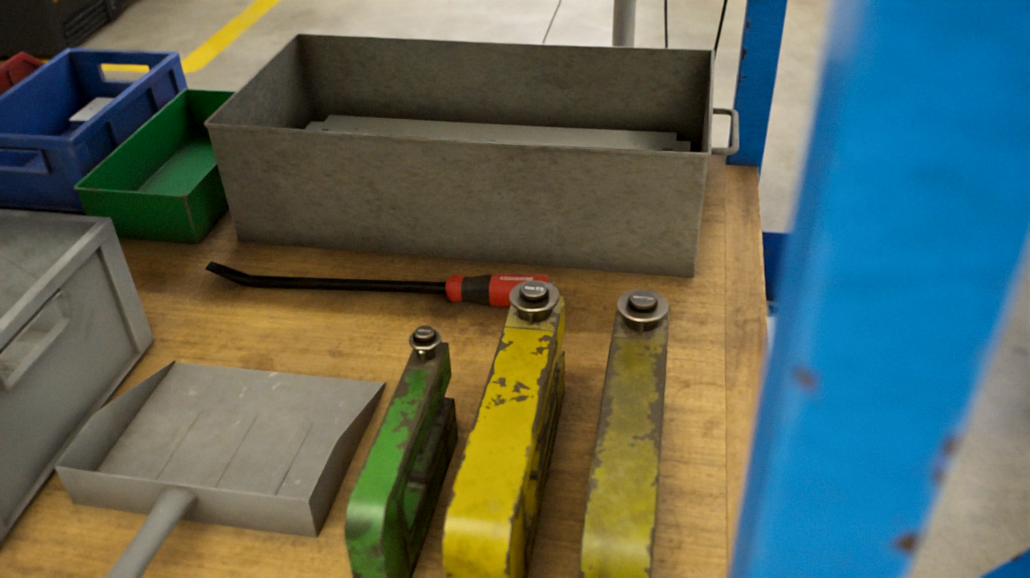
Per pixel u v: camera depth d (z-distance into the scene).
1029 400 1.213
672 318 1.018
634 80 1.252
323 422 0.899
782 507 0.281
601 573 0.626
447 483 0.831
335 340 1.004
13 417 0.798
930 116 0.199
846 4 0.210
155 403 0.929
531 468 0.768
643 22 2.398
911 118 0.200
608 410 0.725
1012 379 1.248
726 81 2.077
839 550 0.288
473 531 0.641
